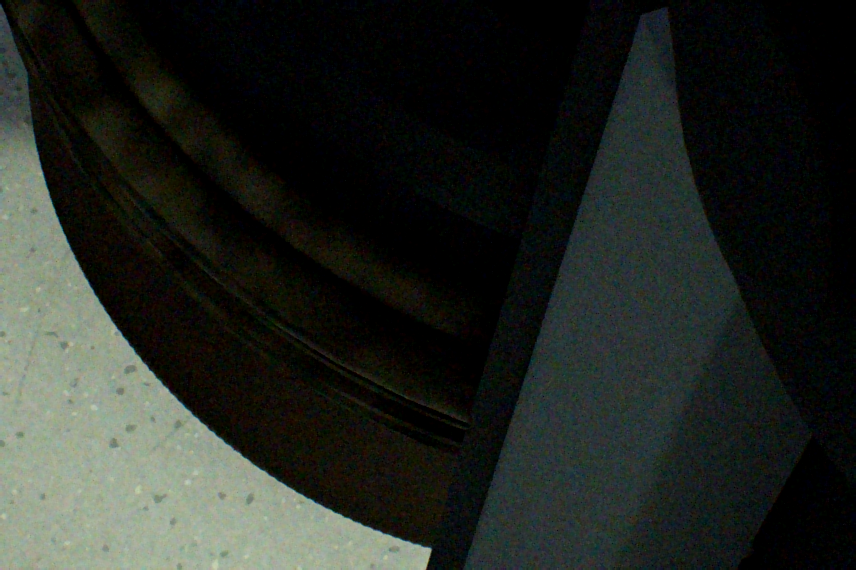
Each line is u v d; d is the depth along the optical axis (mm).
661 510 55
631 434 54
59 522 349
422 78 73
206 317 92
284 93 75
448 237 79
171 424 357
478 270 80
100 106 83
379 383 81
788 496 57
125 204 86
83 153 87
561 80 73
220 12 74
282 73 74
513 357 61
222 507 351
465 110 73
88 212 95
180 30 81
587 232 53
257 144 81
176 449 355
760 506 58
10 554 346
